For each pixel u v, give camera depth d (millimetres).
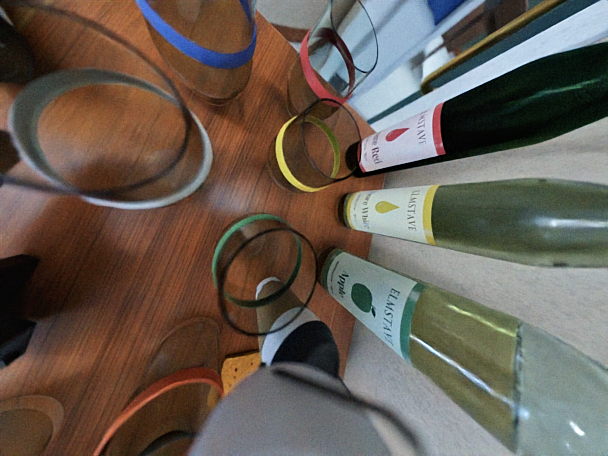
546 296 142
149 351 132
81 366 112
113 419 120
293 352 90
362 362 255
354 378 257
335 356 102
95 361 116
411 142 165
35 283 102
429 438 171
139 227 129
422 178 273
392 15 885
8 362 83
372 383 233
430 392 182
